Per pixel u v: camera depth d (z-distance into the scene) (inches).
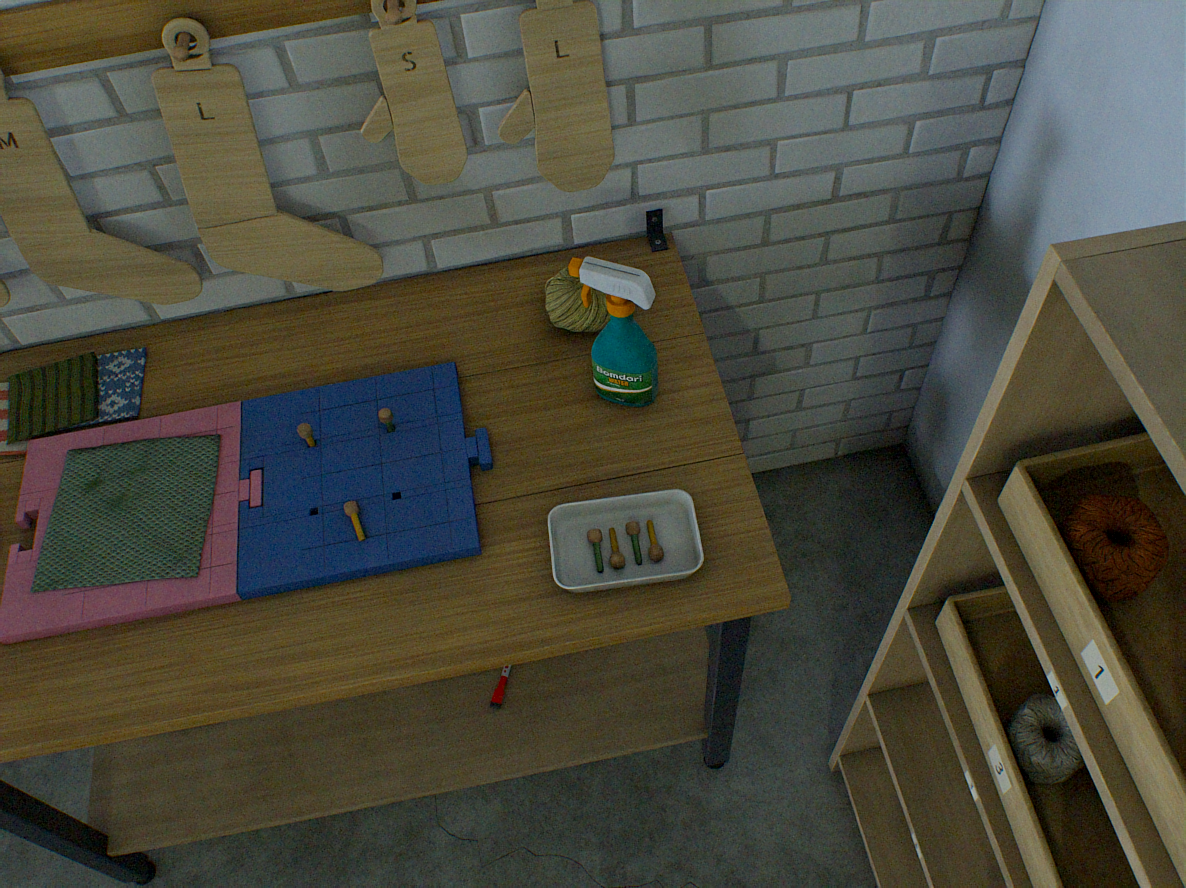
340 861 65.92
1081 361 31.66
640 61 48.22
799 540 78.05
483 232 55.26
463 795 68.07
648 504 46.55
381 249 54.81
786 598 43.99
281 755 63.21
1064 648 32.57
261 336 54.62
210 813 61.27
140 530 46.70
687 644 66.13
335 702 65.10
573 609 44.22
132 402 52.16
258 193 47.51
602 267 44.10
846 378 73.23
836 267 63.13
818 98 52.08
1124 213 46.75
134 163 47.43
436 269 56.89
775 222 58.89
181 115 43.43
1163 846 28.81
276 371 53.11
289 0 41.59
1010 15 50.06
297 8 41.95
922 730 53.76
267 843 66.83
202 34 40.68
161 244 51.65
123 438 50.09
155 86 42.09
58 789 69.61
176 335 55.02
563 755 62.30
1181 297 26.31
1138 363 25.12
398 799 61.58
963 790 51.78
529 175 52.57
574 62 45.05
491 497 47.82
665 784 67.77
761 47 48.82
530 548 46.11
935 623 45.19
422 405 50.26
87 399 52.16
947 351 70.31
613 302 45.07
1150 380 24.79
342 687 42.69
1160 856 28.65
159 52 43.08
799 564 76.84
